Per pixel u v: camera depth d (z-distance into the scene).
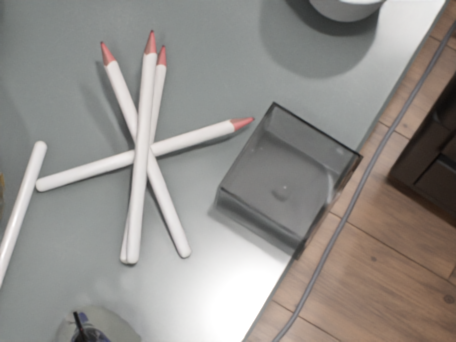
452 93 1.337
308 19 1.007
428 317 1.712
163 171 0.984
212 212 0.978
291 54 1.002
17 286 0.966
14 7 1.008
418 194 1.744
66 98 0.994
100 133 0.989
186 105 0.994
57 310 0.963
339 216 1.738
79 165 0.984
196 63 1.000
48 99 0.994
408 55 1.002
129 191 0.980
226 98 0.995
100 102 0.994
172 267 0.969
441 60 1.781
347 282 1.721
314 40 1.004
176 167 0.984
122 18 1.007
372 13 1.008
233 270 0.969
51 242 0.973
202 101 0.994
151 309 0.963
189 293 0.966
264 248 0.972
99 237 0.974
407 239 1.732
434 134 1.457
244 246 0.973
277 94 0.996
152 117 0.982
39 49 1.002
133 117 0.955
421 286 1.720
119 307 0.963
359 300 1.716
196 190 0.981
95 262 0.970
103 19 1.007
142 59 1.001
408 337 1.707
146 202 0.979
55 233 0.974
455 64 1.780
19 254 0.971
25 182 0.971
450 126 1.404
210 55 1.001
